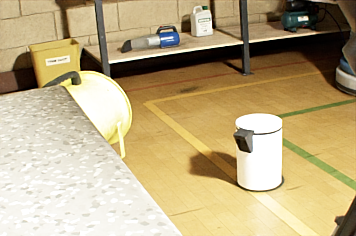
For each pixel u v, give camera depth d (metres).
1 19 3.298
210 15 3.575
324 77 3.304
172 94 3.153
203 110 2.841
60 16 3.446
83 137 0.225
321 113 2.676
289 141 2.357
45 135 0.230
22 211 0.165
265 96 3.002
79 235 0.150
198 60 3.926
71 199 0.171
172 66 3.803
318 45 4.207
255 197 1.891
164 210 1.850
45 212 0.164
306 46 4.189
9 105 0.278
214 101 2.974
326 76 3.324
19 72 3.455
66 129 0.236
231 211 1.811
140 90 3.279
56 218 0.160
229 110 2.813
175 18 3.764
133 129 2.639
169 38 3.286
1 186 0.183
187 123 2.668
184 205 1.876
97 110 2.045
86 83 2.155
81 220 0.158
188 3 3.759
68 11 3.455
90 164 0.197
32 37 3.424
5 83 3.443
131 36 3.689
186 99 3.043
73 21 3.493
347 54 0.559
